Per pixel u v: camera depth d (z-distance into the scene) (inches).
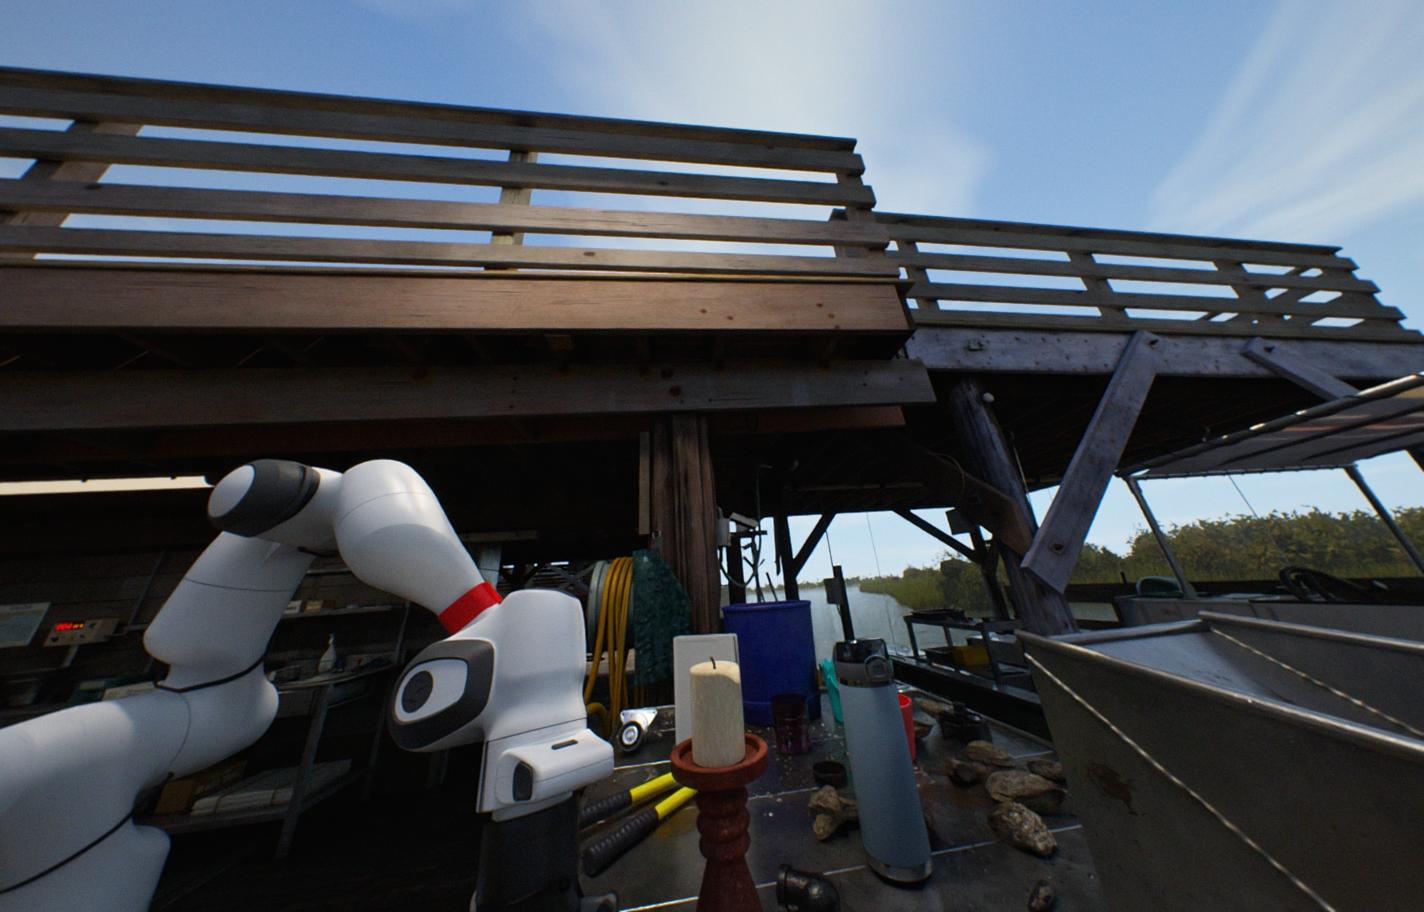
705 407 63.11
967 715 31.17
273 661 114.97
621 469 124.70
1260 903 9.05
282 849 81.37
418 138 66.03
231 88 64.74
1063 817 20.67
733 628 41.80
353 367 58.81
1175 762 10.54
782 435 116.02
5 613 112.07
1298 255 124.03
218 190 56.39
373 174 61.74
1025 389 104.08
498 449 104.29
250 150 60.11
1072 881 16.50
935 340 91.06
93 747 15.80
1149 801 11.15
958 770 24.30
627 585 50.49
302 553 21.42
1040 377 106.38
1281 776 8.68
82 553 127.37
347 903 68.17
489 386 60.18
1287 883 8.64
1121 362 94.27
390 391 58.00
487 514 136.88
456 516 135.42
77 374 53.67
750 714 38.25
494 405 59.04
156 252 51.64
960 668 122.53
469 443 67.22
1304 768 8.36
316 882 74.26
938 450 163.28
